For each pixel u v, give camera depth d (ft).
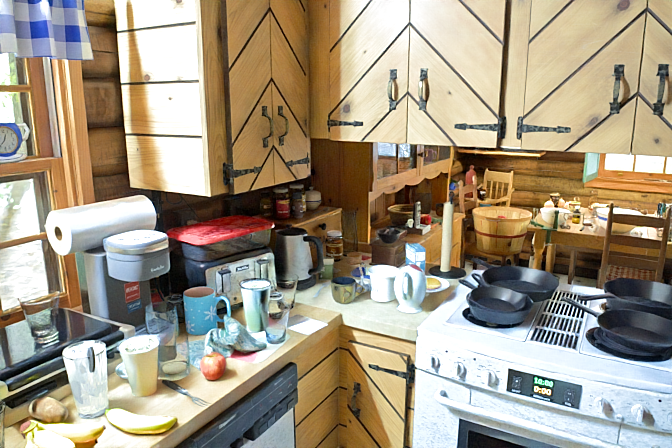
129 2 4.907
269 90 5.366
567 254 15.653
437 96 5.321
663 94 4.242
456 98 5.227
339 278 5.973
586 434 4.463
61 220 4.395
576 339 5.458
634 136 4.498
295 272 6.234
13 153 4.481
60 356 3.784
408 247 6.832
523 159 15.797
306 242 6.316
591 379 4.246
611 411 4.217
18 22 4.069
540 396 4.481
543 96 4.810
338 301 5.799
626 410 4.161
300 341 4.932
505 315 4.923
